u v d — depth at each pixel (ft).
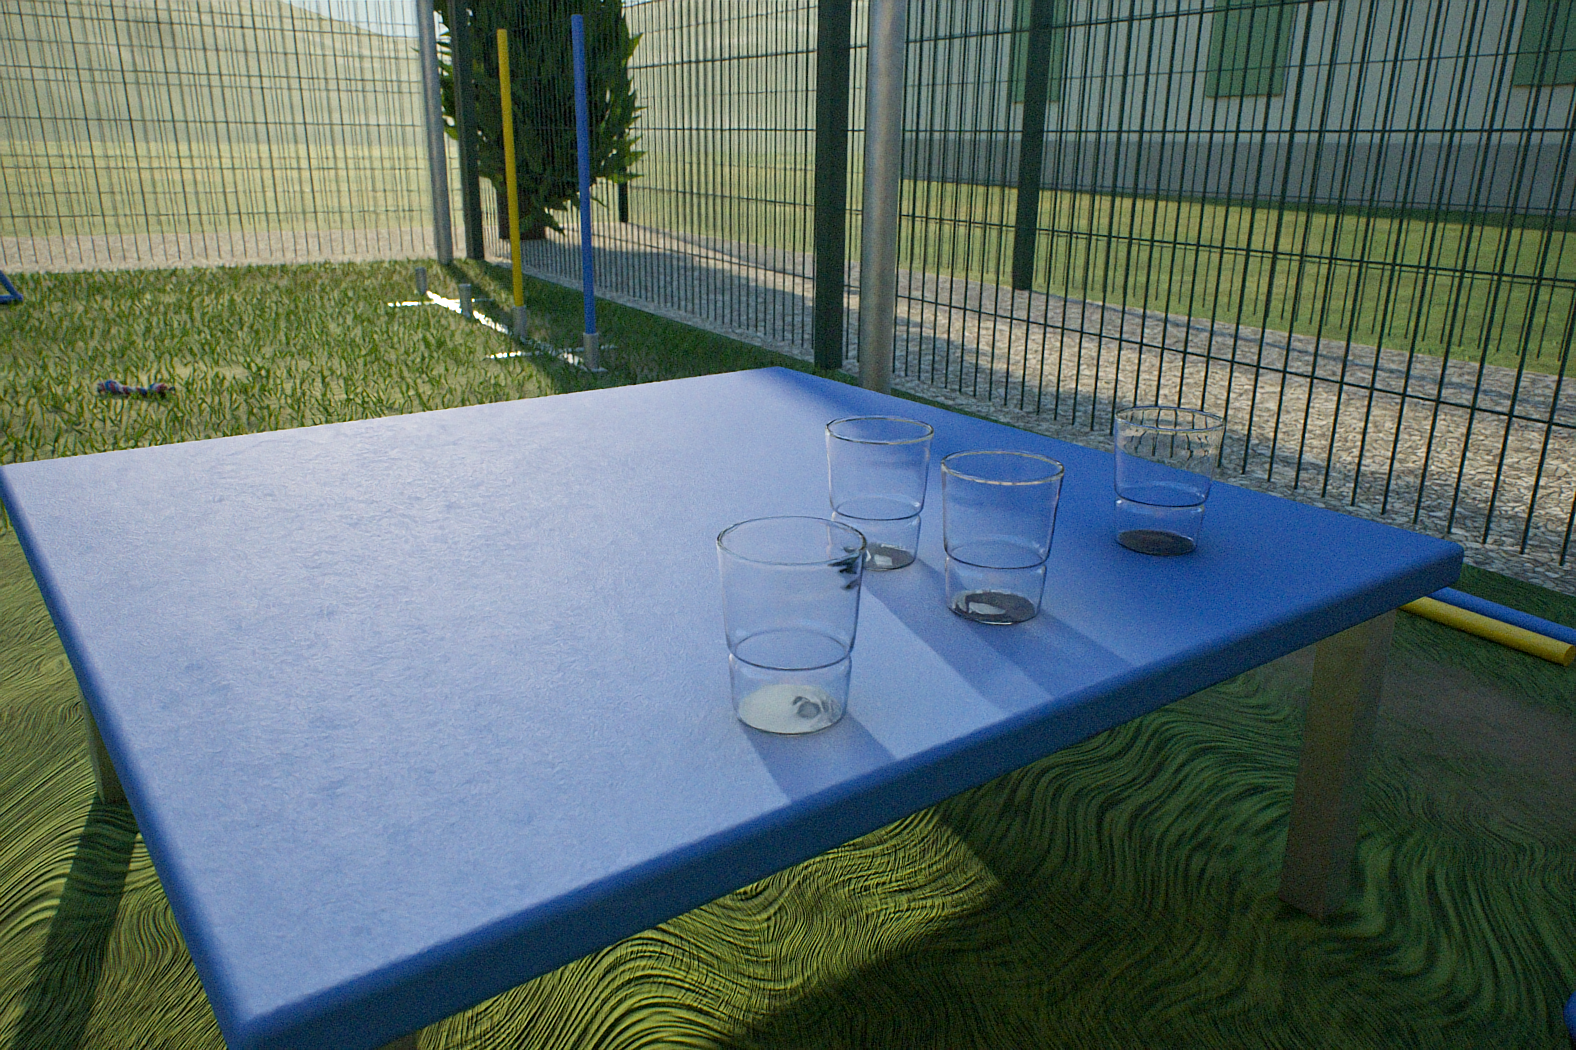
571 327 12.806
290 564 2.822
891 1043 2.860
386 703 2.145
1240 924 3.306
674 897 1.717
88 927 3.262
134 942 3.202
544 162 22.400
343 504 3.273
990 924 3.290
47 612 5.341
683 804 1.831
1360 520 3.217
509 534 3.043
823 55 10.185
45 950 3.173
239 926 1.550
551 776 1.907
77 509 3.210
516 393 9.832
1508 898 3.442
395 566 2.815
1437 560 2.963
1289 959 3.171
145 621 2.493
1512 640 5.073
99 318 12.974
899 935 3.240
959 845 3.650
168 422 8.744
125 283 15.864
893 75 8.468
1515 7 5.535
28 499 3.291
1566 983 3.107
